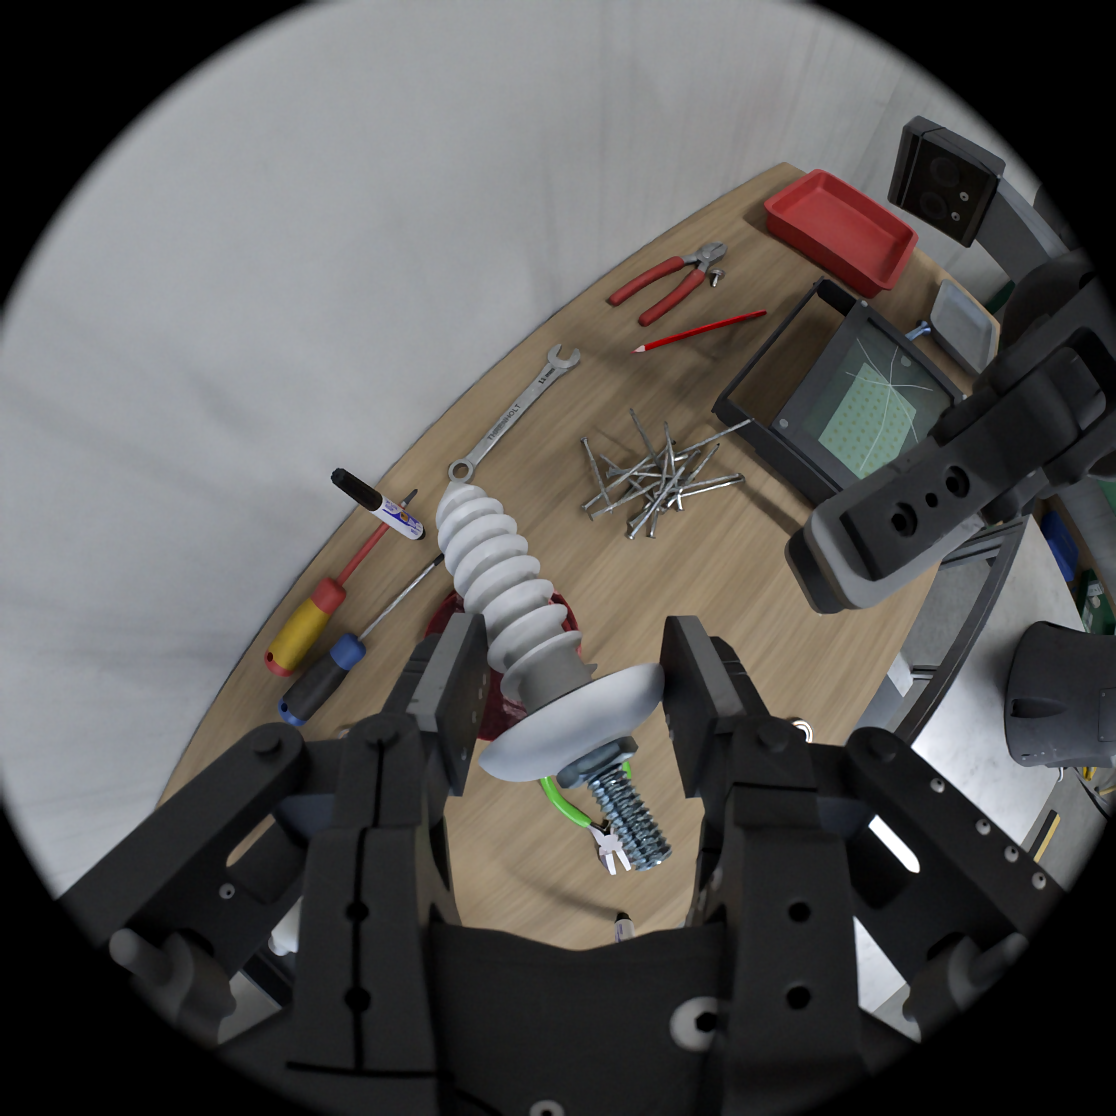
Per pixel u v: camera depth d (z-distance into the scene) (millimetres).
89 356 97
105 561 162
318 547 362
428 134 154
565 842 299
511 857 298
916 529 57
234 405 195
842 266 375
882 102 500
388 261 212
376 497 259
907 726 414
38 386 79
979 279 791
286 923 239
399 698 72
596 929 280
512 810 307
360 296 217
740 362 374
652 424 364
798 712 309
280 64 68
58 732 156
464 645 82
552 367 375
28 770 126
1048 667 313
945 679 409
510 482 360
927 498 60
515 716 306
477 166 196
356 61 89
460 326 314
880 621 318
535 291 351
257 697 335
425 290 256
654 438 362
